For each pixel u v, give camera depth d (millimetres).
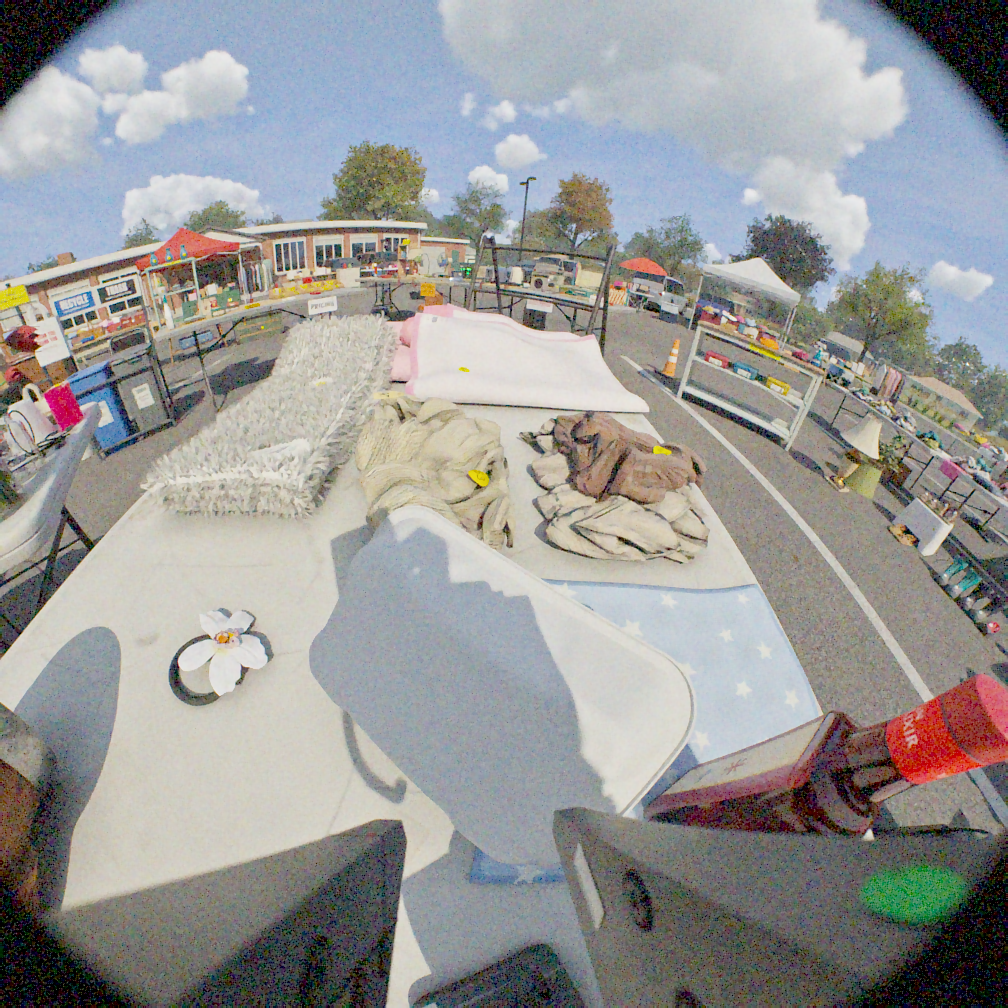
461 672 109
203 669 173
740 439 2419
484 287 3013
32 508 245
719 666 211
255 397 413
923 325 12335
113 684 139
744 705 183
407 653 119
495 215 32150
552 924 89
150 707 139
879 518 1714
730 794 82
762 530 1496
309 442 327
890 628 948
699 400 3068
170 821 92
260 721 158
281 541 281
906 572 1246
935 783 407
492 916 92
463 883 106
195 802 106
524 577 145
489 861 115
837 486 1955
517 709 98
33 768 59
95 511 1154
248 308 1940
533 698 97
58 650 137
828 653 902
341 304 7060
